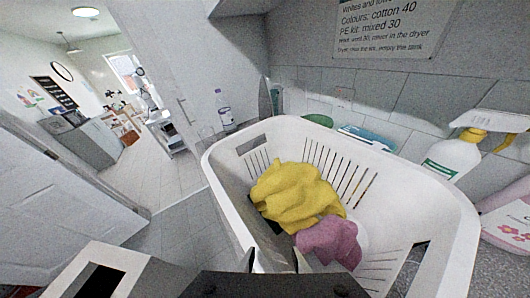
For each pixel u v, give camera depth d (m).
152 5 0.443
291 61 0.659
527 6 0.175
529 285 0.201
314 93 0.628
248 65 0.745
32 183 0.739
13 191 0.694
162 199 1.659
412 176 0.217
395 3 0.287
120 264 0.468
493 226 0.237
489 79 0.228
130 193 1.829
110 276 0.542
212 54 0.628
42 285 0.911
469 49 0.236
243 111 0.880
